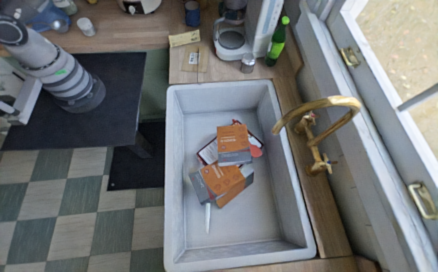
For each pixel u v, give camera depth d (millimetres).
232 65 905
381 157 492
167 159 720
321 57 653
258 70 895
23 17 523
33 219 1443
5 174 1576
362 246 584
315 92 751
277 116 805
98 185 1550
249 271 572
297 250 605
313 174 677
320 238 611
